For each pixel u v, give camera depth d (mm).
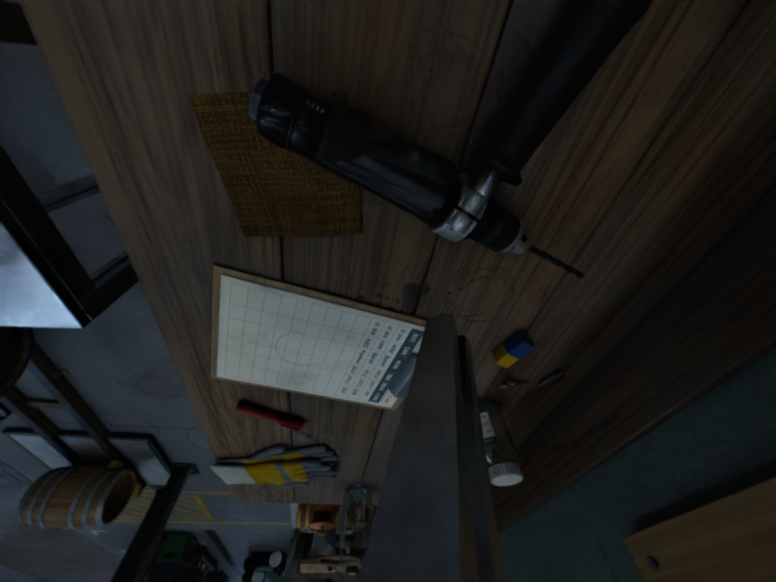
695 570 313
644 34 212
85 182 805
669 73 226
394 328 384
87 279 431
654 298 371
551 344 421
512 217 257
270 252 315
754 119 248
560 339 415
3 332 1305
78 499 2156
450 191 227
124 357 1736
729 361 301
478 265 332
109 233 1244
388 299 360
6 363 1332
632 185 280
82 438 2228
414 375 112
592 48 176
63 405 1896
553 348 427
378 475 699
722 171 274
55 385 1776
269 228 296
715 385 317
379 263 328
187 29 203
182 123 238
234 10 198
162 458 2484
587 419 460
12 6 326
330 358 418
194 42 208
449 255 323
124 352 1709
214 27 203
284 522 3816
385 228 301
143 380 1878
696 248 326
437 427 90
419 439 90
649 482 387
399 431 96
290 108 192
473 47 214
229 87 224
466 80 226
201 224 293
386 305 366
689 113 244
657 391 365
